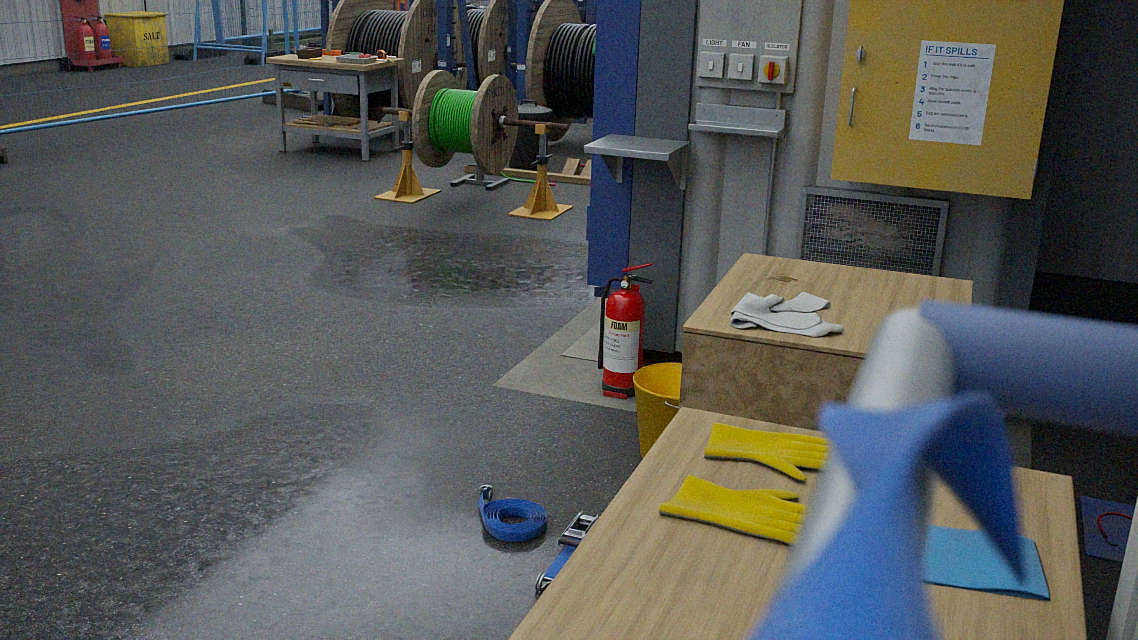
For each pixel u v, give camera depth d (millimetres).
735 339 2301
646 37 3974
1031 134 3285
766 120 3894
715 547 1467
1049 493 1637
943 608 1347
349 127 8211
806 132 3866
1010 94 3274
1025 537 1498
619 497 1590
